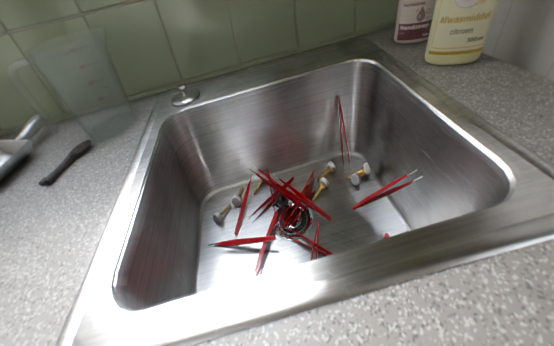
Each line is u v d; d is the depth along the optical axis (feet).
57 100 1.915
